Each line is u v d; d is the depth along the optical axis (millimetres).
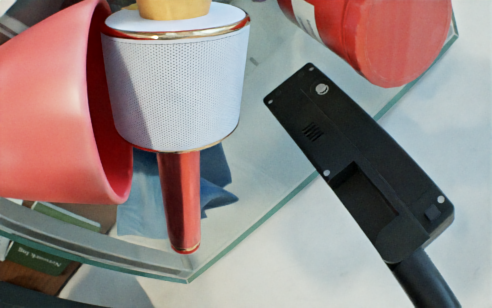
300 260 381
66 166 116
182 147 167
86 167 118
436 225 163
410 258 159
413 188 179
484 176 281
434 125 338
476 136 300
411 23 160
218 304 424
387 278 312
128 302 532
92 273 633
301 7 189
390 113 379
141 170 264
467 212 282
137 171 267
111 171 186
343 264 348
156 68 138
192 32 131
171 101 149
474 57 324
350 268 342
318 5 172
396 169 190
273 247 410
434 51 185
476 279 249
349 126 220
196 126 162
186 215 231
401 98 376
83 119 109
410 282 154
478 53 321
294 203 416
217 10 165
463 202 289
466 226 278
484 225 264
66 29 110
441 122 334
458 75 334
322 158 220
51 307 325
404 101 372
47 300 328
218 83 155
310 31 201
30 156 112
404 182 184
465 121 314
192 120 158
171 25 137
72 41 108
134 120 158
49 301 329
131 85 145
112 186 173
